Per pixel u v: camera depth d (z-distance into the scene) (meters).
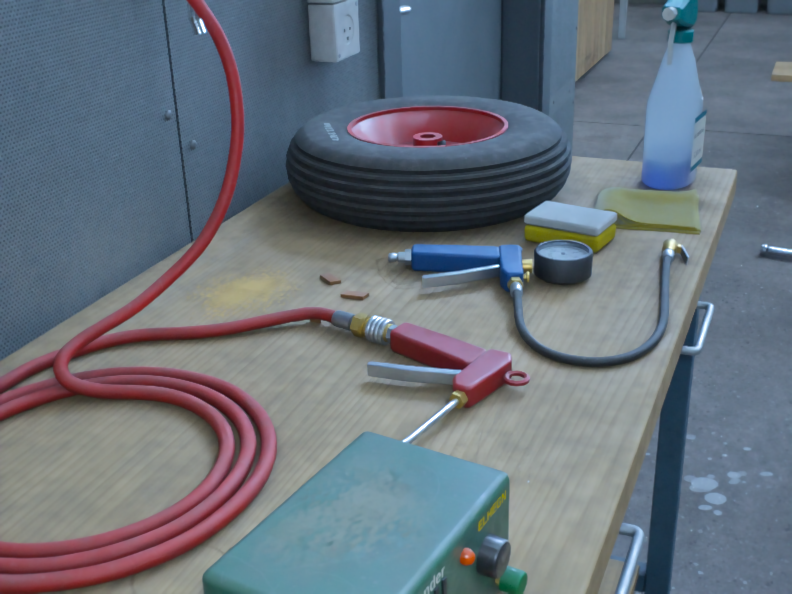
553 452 0.793
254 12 1.340
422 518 0.583
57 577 0.656
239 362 0.948
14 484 0.776
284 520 0.585
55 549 0.684
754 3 7.939
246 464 0.771
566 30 2.930
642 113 5.224
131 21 1.108
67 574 0.658
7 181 0.969
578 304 1.043
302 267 1.157
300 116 1.498
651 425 0.863
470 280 1.090
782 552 2.017
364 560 0.550
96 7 1.052
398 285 1.102
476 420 0.841
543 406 0.858
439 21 2.265
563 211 1.203
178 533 0.702
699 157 1.384
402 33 2.078
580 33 5.768
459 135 1.432
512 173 1.223
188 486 0.766
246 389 0.901
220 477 0.759
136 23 1.116
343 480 0.620
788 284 3.205
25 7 0.960
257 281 1.122
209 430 0.839
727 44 6.849
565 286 1.086
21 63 0.965
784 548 2.028
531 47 2.681
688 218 1.247
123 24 1.096
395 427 0.834
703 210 1.291
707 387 2.626
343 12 1.482
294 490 0.757
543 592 0.647
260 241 1.238
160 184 1.198
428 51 2.227
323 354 0.958
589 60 6.081
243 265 1.168
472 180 1.204
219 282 1.125
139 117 1.144
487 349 0.957
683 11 1.267
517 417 0.843
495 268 1.095
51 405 0.885
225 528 0.718
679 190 1.366
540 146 1.264
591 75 6.091
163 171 1.200
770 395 2.579
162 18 1.158
